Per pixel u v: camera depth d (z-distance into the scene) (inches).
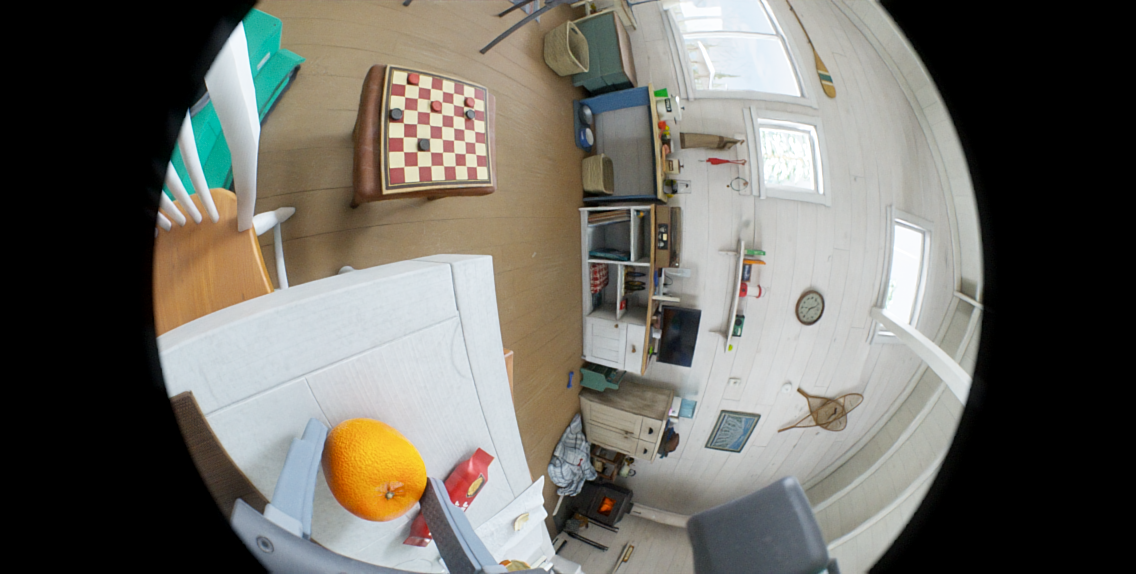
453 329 5.91
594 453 97.72
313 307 2.73
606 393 83.20
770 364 59.82
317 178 15.49
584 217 71.57
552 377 66.54
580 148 67.89
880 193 24.67
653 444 70.91
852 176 31.46
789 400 55.71
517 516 8.42
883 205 24.79
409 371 4.72
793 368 54.64
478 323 6.69
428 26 19.60
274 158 9.32
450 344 5.83
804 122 36.94
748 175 53.51
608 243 83.05
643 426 70.94
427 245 31.61
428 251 31.89
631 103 63.51
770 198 51.84
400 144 14.00
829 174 36.91
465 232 37.58
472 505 6.13
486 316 6.95
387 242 25.90
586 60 50.57
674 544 69.51
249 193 2.58
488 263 6.85
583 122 66.63
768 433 60.92
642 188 73.51
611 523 79.01
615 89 62.30
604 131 74.93
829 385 45.21
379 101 11.36
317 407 2.52
